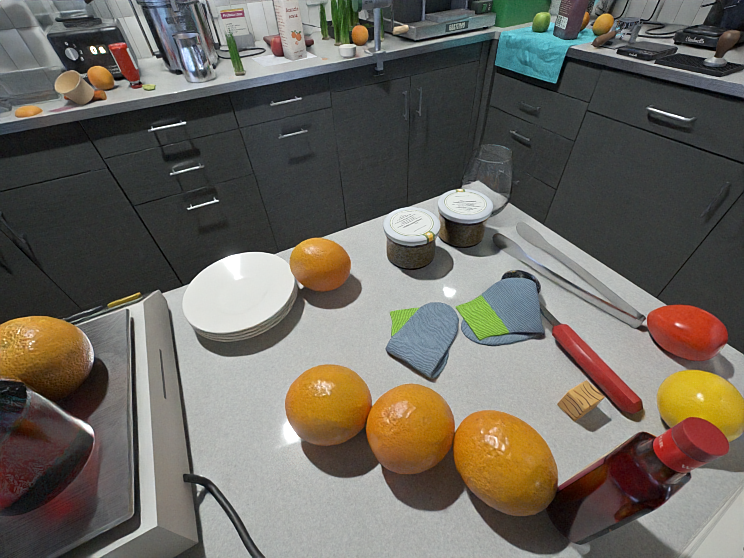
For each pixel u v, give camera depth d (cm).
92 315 40.7
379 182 191.1
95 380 31.7
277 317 45.3
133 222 144.0
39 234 131.2
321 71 140.5
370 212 201.4
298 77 137.9
